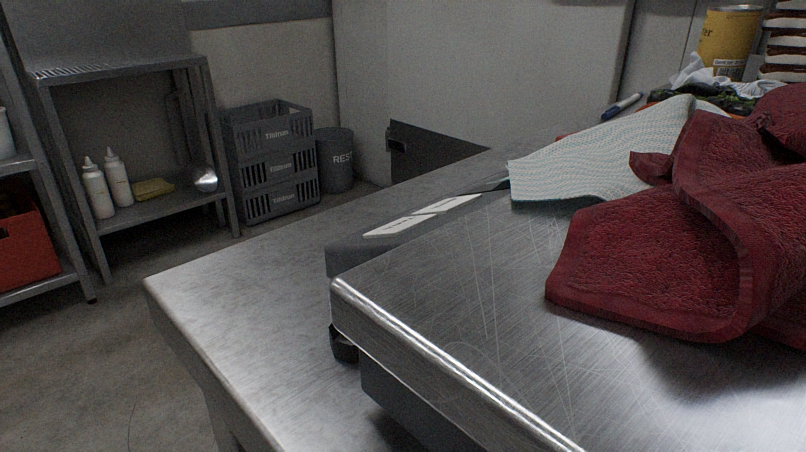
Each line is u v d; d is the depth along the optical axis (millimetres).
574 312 169
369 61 2464
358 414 226
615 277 175
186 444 1270
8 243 1590
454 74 1997
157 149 2226
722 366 146
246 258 348
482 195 300
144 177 2229
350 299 181
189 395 1414
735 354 150
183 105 2205
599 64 1547
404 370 167
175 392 1425
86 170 1830
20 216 1587
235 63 2332
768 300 143
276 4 2365
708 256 167
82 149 2030
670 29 1430
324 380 244
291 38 2479
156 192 2094
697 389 138
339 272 285
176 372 1495
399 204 421
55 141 1654
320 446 211
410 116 2271
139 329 1677
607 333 159
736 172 190
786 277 143
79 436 1299
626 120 348
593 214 201
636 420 129
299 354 261
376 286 185
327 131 2693
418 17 2043
